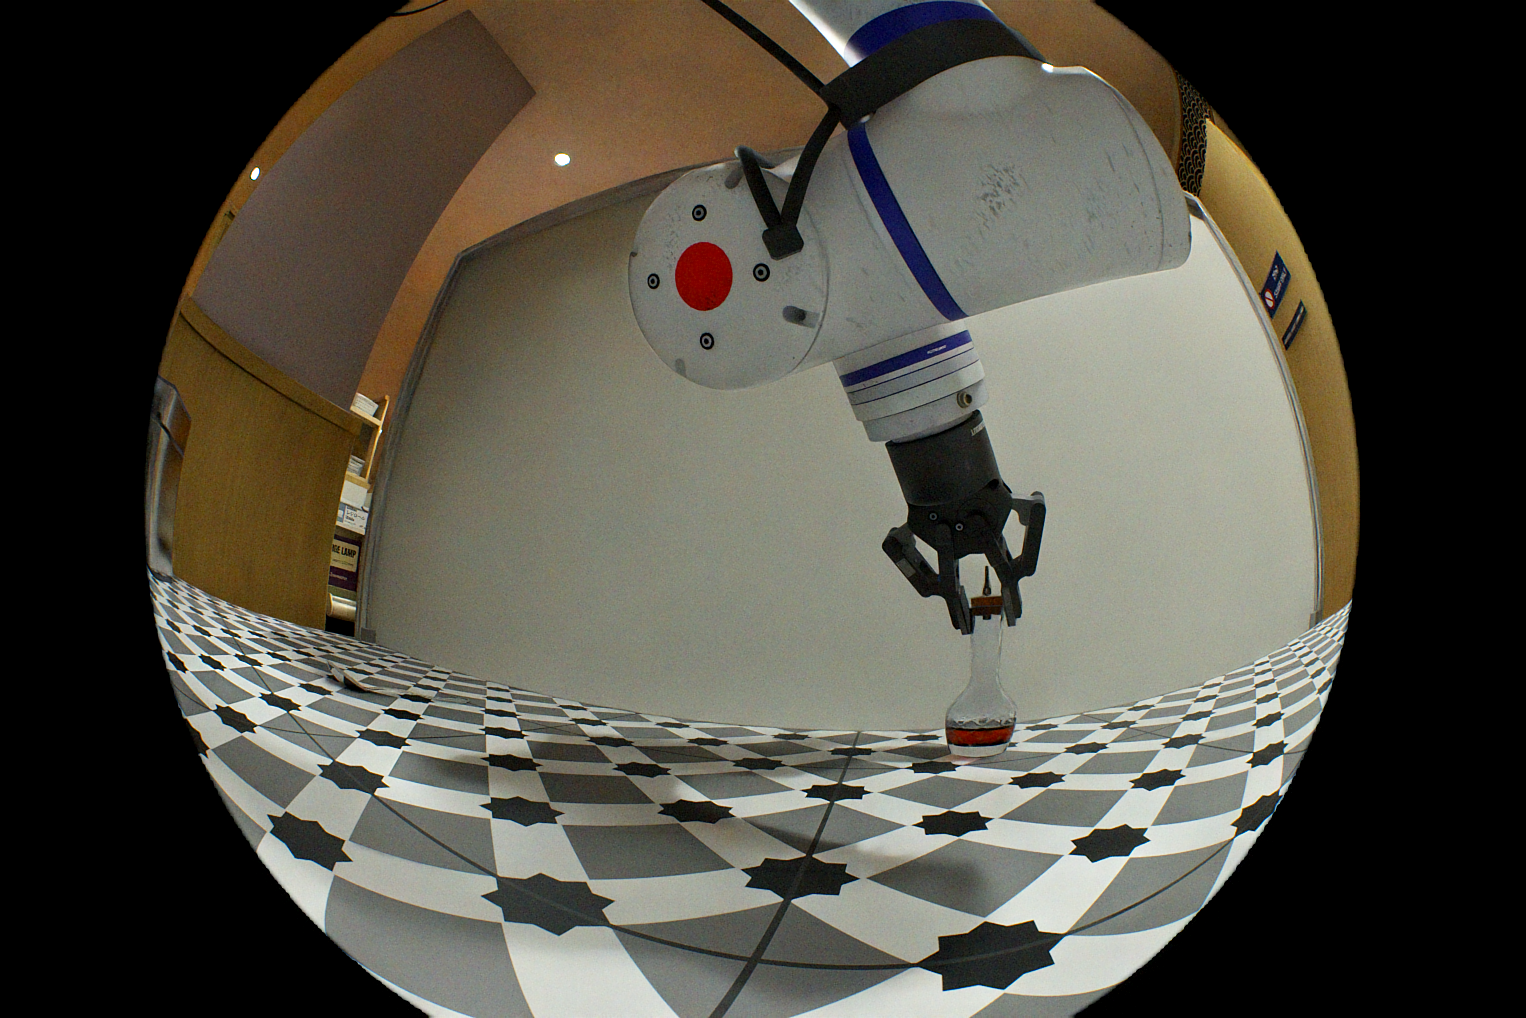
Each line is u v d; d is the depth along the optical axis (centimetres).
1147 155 7.7
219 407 41.8
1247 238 46.9
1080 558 48.4
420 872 8.9
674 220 17.6
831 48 115.7
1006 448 54.6
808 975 7.6
